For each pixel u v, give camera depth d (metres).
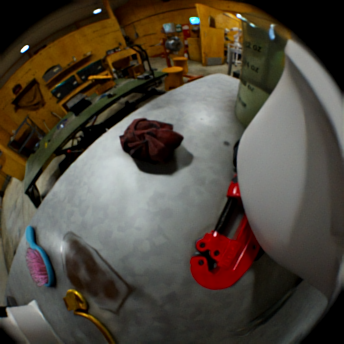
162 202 0.124
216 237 0.087
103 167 0.157
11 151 1.331
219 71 1.967
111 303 0.093
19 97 1.008
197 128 0.151
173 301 0.087
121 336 0.073
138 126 0.116
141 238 0.115
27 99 1.195
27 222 1.388
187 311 0.080
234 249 0.074
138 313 0.086
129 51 1.726
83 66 1.684
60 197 0.158
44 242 0.136
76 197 0.150
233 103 0.162
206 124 0.151
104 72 1.937
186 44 2.158
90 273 0.108
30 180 0.824
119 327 0.079
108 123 1.677
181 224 0.113
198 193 0.120
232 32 1.339
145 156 0.126
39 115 1.801
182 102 0.180
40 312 0.080
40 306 0.090
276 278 0.068
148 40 2.707
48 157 0.847
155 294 0.092
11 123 1.233
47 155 0.869
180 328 0.072
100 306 0.092
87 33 0.889
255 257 0.073
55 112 2.111
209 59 1.985
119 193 0.138
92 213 0.136
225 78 0.206
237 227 0.101
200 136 0.145
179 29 1.642
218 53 1.812
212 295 0.082
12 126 1.305
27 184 0.823
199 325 0.070
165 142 0.115
